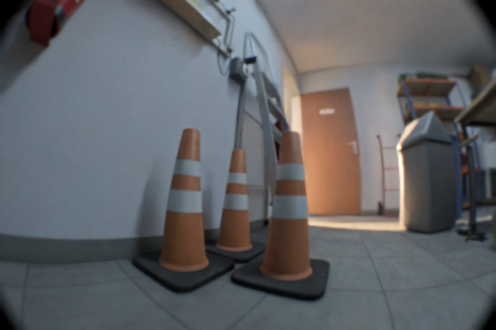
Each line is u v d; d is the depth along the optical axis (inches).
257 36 57.30
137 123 21.01
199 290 14.27
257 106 53.50
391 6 41.31
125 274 13.83
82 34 11.11
